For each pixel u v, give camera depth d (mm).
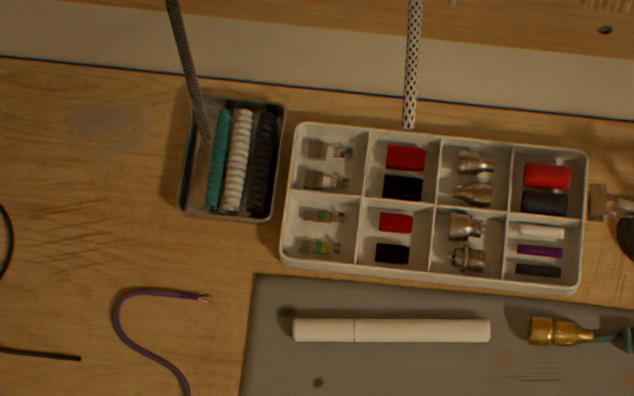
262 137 813
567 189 821
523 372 788
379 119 835
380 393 784
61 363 788
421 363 789
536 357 791
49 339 792
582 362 791
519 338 794
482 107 839
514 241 811
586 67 783
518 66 791
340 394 783
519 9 675
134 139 828
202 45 808
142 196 818
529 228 804
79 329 794
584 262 810
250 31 784
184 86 839
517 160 826
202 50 814
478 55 783
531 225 806
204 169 821
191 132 819
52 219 813
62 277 803
